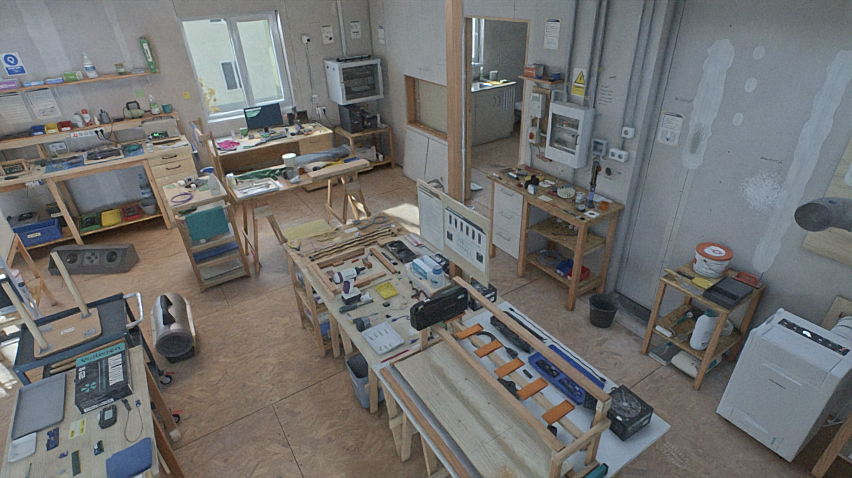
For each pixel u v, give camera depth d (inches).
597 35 125.21
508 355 86.84
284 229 199.78
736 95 104.53
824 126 92.75
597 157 137.77
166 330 125.26
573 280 139.85
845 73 87.57
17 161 168.13
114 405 83.10
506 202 155.54
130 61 189.99
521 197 148.14
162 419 105.04
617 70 123.39
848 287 97.76
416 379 80.06
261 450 106.50
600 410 59.64
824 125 92.70
